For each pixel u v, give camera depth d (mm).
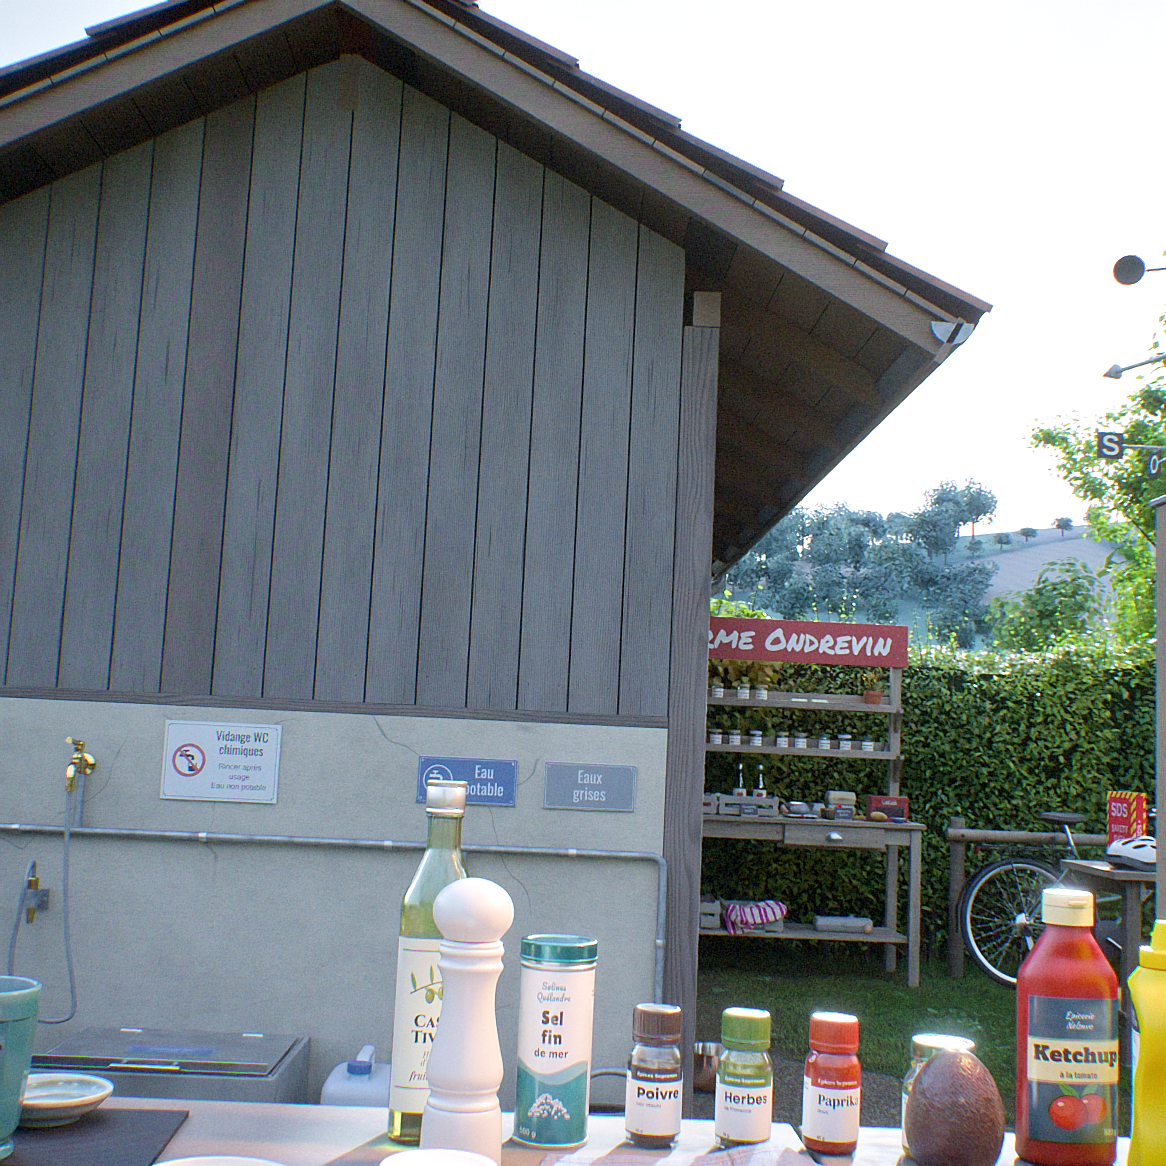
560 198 4015
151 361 3925
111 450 3893
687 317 4177
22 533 3858
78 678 3819
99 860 3766
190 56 3734
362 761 3818
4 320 3925
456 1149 1015
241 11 3752
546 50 3740
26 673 3815
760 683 8736
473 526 3901
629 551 3907
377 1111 1199
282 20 3753
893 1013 6814
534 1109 1115
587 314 3980
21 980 1057
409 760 3823
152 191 3980
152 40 3718
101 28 3703
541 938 1158
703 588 3900
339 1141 1105
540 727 3844
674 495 3929
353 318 3957
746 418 5502
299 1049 3553
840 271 3724
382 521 3893
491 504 3910
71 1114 1087
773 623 8448
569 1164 1061
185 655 3836
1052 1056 1134
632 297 3990
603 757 3840
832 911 8748
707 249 4165
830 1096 1134
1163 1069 1047
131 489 3882
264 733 3813
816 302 4071
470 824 3808
